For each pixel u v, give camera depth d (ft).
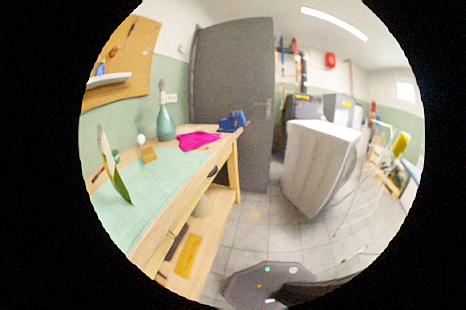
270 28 2.099
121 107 0.849
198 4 1.379
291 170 3.430
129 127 1.125
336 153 1.921
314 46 4.998
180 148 1.324
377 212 1.301
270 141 3.254
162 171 0.800
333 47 4.146
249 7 2.251
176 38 1.636
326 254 1.107
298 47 5.415
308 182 2.740
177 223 0.661
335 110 4.447
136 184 0.514
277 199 3.628
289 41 5.205
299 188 3.103
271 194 3.901
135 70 0.896
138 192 0.450
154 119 1.824
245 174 3.806
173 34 1.445
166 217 0.424
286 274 0.669
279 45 5.534
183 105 2.863
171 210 0.494
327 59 4.755
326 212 2.626
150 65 1.238
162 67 1.664
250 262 1.372
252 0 1.759
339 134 2.027
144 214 0.314
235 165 2.854
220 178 4.113
